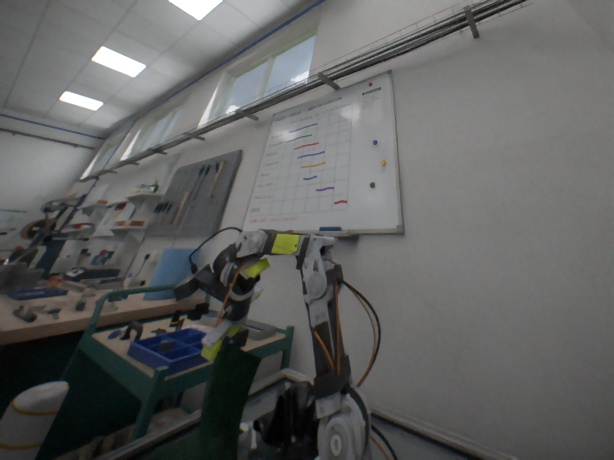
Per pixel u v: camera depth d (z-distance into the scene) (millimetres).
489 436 597
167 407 1048
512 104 976
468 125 1034
